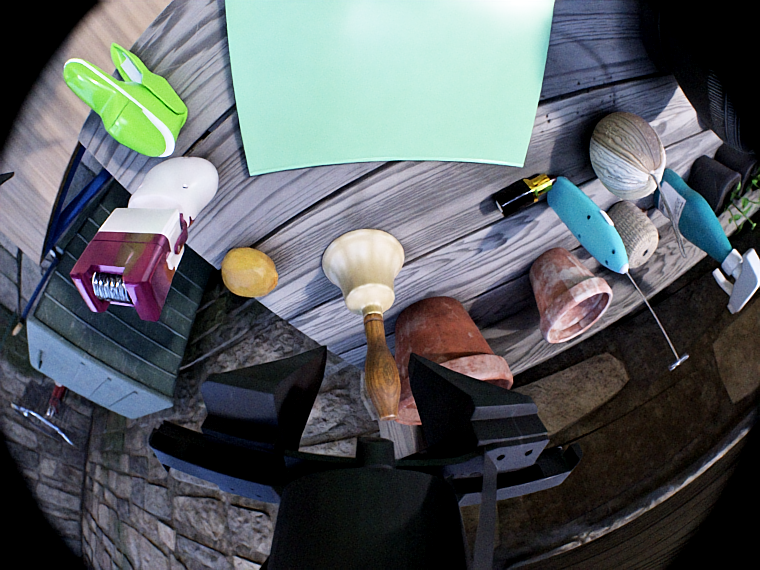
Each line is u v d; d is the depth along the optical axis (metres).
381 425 0.401
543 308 0.305
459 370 0.264
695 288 0.271
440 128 0.187
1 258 0.674
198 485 0.580
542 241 0.309
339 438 0.502
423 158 0.206
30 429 0.874
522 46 0.130
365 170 0.219
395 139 0.191
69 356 0.420
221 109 0.153
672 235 0.307
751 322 0.164
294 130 0.173
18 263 0.786
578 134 0.198
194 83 0.130
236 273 0.229
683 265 0.276
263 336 0.763
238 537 0.430
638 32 0.095
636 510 0.181
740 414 0.132
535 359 0.369
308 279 0.302
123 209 0.112
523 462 0.081
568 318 0.334
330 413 0.533
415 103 0.170
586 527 0.216
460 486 0.084
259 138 0.171
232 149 0.181
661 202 0.244
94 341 0.489
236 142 0.177
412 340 0.324
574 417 0.319
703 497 0.091
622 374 0.305
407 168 0.222
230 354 0.799
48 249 0.232
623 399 0.293
